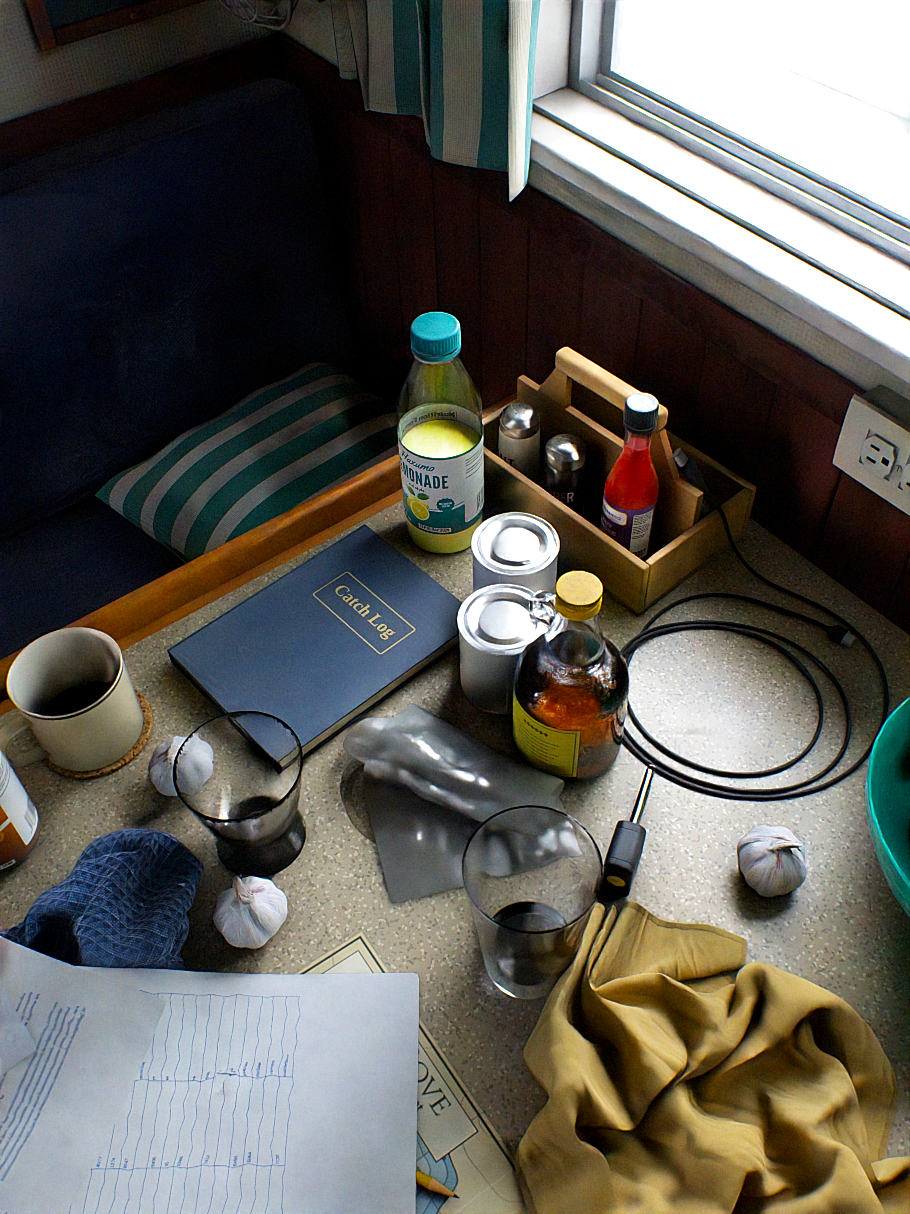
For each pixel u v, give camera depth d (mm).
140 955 767
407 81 1052
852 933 805
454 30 936
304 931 817
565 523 1011
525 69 917
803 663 963
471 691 932
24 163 1280
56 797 896
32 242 1255
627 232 1057
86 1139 725
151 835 825
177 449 1391
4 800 803
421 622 981
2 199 1223
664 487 991
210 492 1330
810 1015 740
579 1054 713
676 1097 713
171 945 775
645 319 1097
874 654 963
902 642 975
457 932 814
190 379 1461
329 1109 730
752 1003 736
